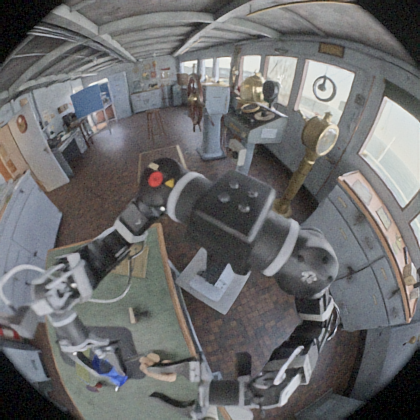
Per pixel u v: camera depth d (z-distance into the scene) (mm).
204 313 1027
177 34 1324
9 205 457
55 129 1935
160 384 197
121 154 2527
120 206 1706
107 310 350
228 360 738
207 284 779
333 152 1271
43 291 85
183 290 1151
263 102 1728
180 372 115
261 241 186
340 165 1228
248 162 1445
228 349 810
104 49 933
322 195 1625
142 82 3830
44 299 81
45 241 1009
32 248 744
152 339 314
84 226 1476
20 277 421
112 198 1789
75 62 925
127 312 362
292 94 1478
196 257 894
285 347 169
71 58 678
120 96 3620
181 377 229
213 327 947
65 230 1399
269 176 2156
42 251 906
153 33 1077
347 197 787
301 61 992
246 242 162
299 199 1877
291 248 171
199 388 90
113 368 102
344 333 674
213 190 201
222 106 1687
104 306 357
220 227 172
